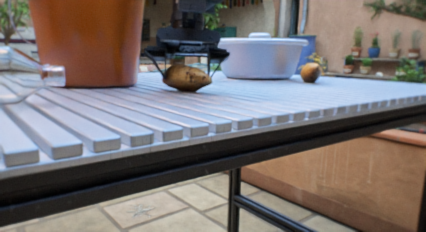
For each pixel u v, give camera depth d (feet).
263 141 1.375
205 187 7.104
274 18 25.815
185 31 1.950
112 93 1.911
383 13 17.021
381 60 17.354
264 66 3.044
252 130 1.275
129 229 5.390
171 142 1.059
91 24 2.010
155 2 30.526
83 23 1.996
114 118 1.198
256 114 1.337
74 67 2.065
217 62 2.119
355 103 1.700
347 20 18.518
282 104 1.621
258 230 5.412
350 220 5.550
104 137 0.931
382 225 5.144
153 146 1.022
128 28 2.163
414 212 4.776
